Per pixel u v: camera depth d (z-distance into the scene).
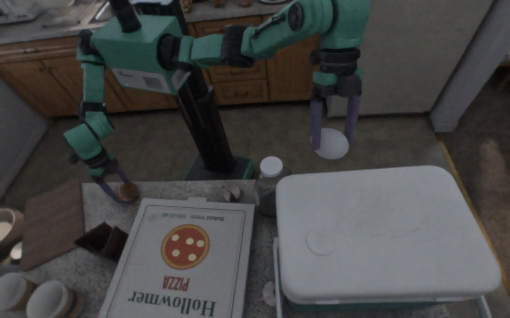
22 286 0.680
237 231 0.752
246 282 0.686
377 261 0.435
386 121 2.112
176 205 0.826
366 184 0.517
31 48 1.927
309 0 0.388
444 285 0.404
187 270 0.707
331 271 0.436
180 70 0.944
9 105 2.261
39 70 2.040
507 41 1.396
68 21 1.852
